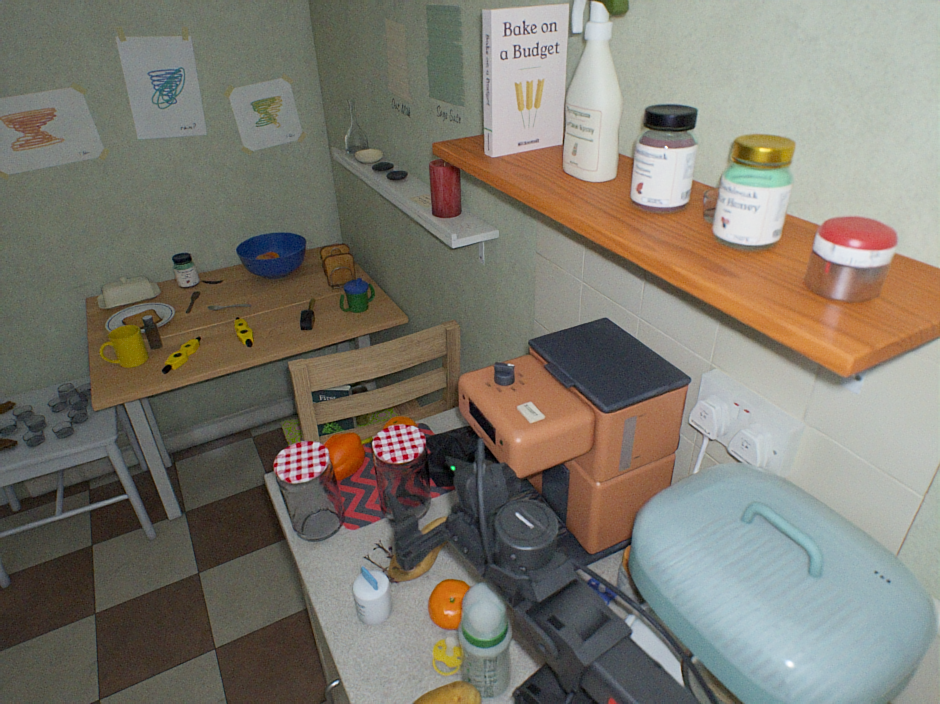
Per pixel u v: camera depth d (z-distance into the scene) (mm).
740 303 575
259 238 2341
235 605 2002
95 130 1999
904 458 702
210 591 2048
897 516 729
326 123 2313
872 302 565
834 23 650
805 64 688
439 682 851
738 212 640
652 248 675
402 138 1728
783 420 816
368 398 1542
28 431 2034
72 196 2051
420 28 1459
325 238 2524
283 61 2165
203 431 2637
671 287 953
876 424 721
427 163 1628
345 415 1544
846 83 656
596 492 917
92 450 2005
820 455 800
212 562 2145
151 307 2073
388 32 1619
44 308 2160
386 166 1739
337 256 2142
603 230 721
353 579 993
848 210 690
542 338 986
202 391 2571
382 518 1095
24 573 2128
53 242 2084
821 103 685
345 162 1851
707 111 818
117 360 1795
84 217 2094
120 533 2263
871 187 662
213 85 2098
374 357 1474
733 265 635
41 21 1820
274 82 2180
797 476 841
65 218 2069
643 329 1037
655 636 829
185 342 1917
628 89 931
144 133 2065
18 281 2087
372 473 1185
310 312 1975
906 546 738
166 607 2003
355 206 2276
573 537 1022
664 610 668
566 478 976
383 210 2023
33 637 1927
